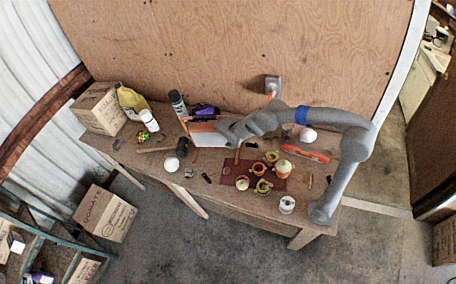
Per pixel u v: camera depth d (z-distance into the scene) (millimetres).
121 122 1233
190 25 770
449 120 935
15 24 784
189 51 894
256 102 999
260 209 740
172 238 1585
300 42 650
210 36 783
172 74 1077
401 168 1548
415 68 1564
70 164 1605
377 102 684
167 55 968
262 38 702
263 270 1304
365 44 539
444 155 955
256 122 515
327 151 839
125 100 1109
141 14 797
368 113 747
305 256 1308
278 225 1242
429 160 1160
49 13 1028
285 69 773
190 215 1703
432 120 1195
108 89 1117
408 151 1581
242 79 913
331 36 579
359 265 1153
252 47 752
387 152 1697
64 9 899
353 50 579
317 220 653
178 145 962
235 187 822
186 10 713
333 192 498
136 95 1092
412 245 1092
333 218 632
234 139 661
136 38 941
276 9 586
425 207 1092
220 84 998
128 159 1040
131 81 1299
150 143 1088
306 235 855
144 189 1963
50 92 1280
